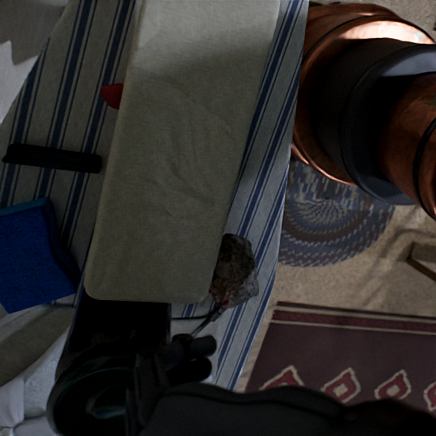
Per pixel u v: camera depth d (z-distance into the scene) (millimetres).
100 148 376
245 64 275
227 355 488
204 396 147
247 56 274
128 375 280
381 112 640
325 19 930
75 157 362
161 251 300
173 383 204
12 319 402
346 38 788
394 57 642
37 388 414
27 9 689
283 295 1565
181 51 261
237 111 283
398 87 643
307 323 1634
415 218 1623
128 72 259
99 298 299
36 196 374
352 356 1757
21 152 349
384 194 705
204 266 314
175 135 277
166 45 258
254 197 433
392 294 1715
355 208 1526
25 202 370
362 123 651
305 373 1714
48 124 358
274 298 1558
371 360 1796
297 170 1412
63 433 279
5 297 365
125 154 272
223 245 402
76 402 276
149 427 147
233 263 388
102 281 295
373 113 651
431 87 589
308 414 131
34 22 743
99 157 372
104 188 277
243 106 283
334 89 727
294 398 137
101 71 356
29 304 372
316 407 134
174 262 306
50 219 366
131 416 175
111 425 289
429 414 124
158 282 307
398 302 1739
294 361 1677
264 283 471
